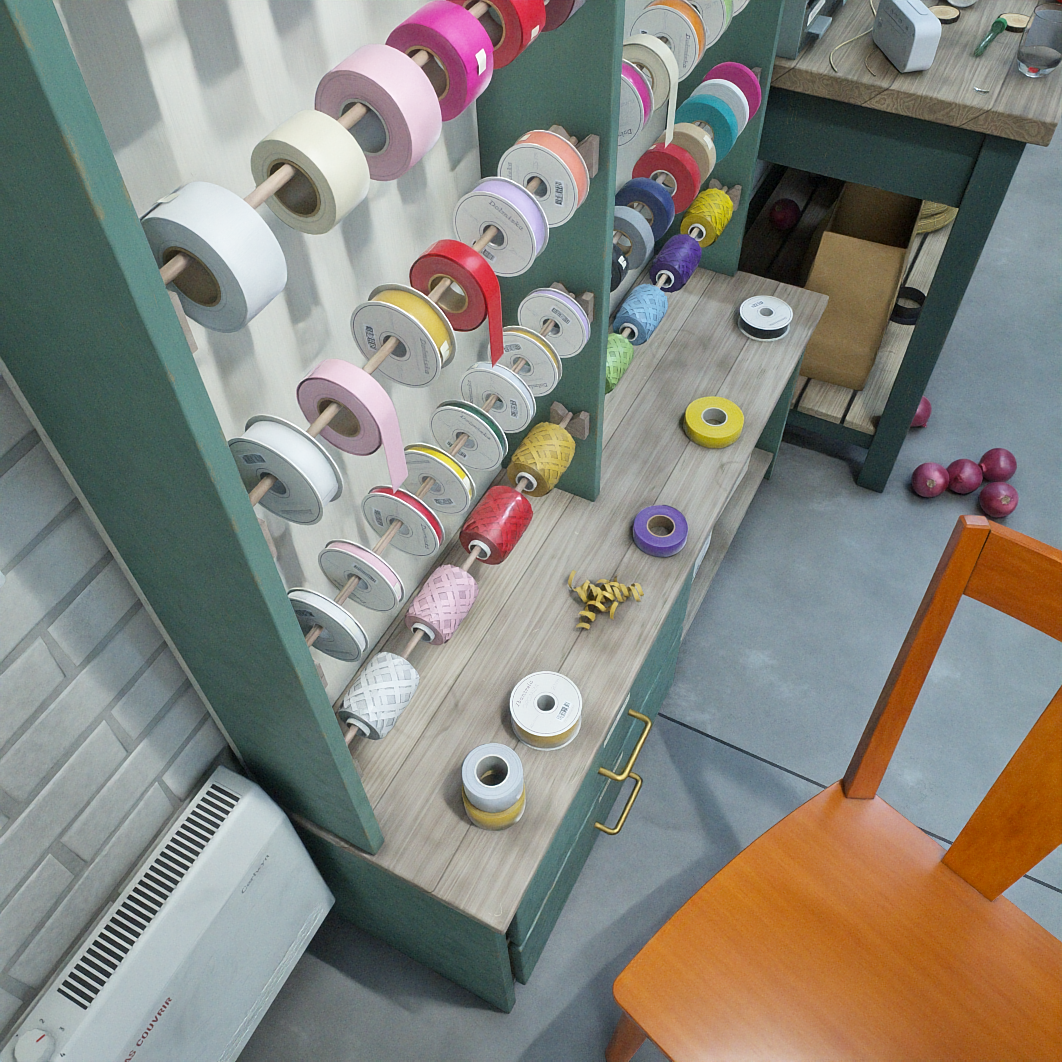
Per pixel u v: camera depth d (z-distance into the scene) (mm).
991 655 1870
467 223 939
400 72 664
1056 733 1022
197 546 705
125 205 471
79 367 585
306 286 900
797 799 1702
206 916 1037
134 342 531
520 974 1394
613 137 1015
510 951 1345
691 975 1106
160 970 996
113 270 488
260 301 591
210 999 1112
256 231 574
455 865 1145
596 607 1351
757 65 1503
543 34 960
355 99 672
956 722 1785
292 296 886
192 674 961
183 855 1028
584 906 1598
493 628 1347
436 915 1231
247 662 847
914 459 2185
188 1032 1091
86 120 435
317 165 616
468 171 1097
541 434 1287
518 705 1225
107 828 980
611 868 1636
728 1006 1085
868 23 1612
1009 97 1456
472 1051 1470
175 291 607
